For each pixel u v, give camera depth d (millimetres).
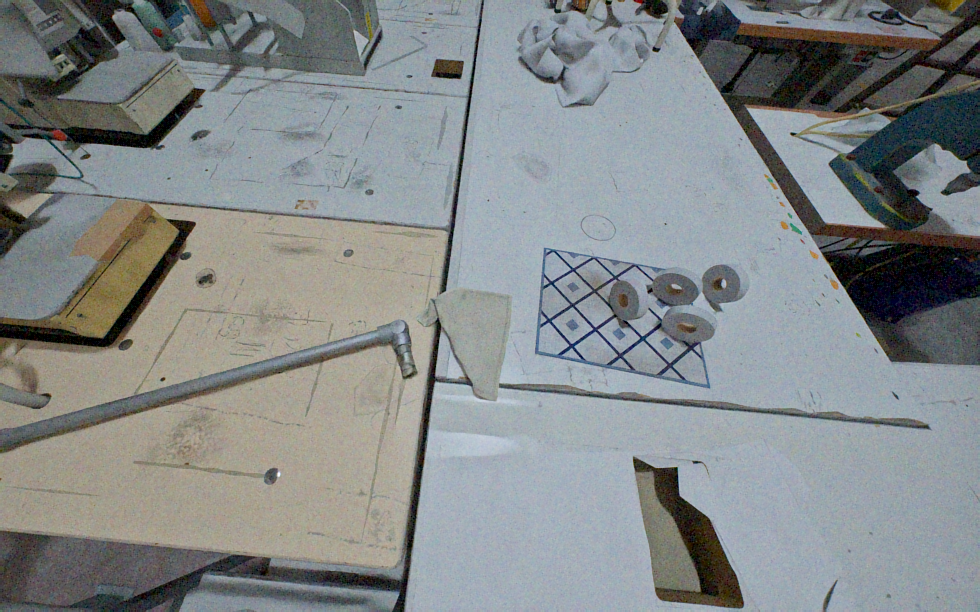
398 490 404
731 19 1293
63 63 630
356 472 412
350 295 548
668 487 494
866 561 395
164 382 461
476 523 398
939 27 3490
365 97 870
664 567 443
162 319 511
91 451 412
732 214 707
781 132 912
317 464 415
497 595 364
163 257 576
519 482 423
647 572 380
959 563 398
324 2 781
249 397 455
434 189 693
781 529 408
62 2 613
